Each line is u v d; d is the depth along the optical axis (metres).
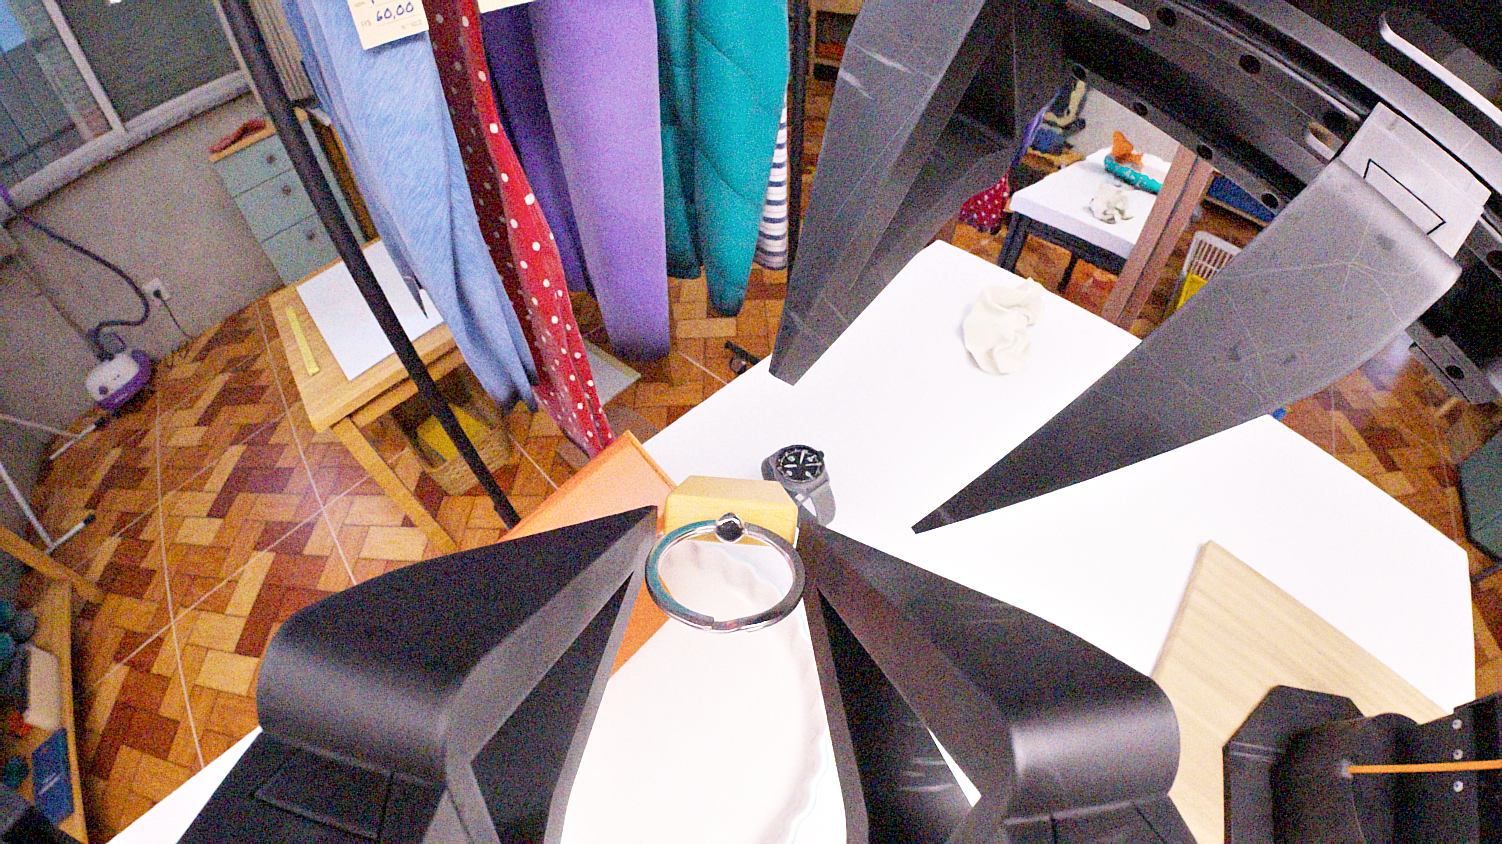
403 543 1.263
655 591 0.090
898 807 0.064
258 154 1.627
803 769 0.326
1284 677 0.317
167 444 1.522
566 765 0.066
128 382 1.591
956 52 0.065
